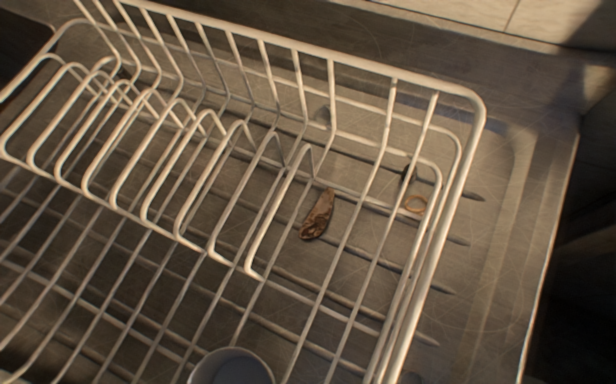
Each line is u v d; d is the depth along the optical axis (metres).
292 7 0.395
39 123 0.442
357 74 0.404
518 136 0.356
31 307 0.330
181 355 0.323
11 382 0.308
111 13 0.491
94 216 0.356
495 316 0.298
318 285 0.330
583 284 0.772
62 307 0.353
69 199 0.397
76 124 0.403
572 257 0.514
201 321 0.332
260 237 0.250
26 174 0.417
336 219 0.352
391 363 0.189
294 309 0.326
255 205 0.366
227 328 0.327
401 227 0.341
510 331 0.293
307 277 0.335
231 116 0.411
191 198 0.267
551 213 0.322
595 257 0.642
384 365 0.232
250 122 0.405
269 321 0.324
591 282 0.745
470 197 0.342
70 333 0.343
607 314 0.873
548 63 0.320
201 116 0.294
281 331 0.318
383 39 0.380
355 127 0.387
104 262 0.365
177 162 0.398
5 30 0.587
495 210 0.337
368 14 0.359
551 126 0.353
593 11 0.288
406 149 0.370
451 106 0.375
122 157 0.409
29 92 0.454
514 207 0.329
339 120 0.392
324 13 0.383
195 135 0.382
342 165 0.372
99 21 0.488
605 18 0.290
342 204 0.357
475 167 0.354
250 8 0.426
